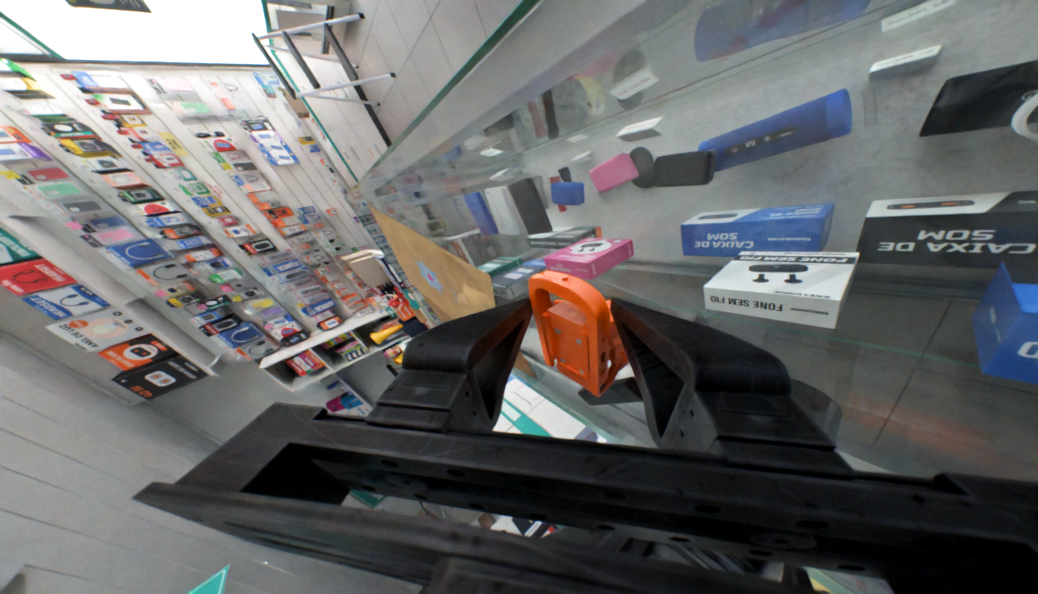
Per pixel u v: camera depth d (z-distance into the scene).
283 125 2.278
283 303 2.507
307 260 2.484
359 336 2.852
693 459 0.052
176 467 2.045
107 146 1.704
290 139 2.320
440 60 1.455
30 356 1.754
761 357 0.062
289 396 2.807
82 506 1.467
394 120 2.207
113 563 1.415
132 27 1.537
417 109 1.881
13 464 1.363
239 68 2.060
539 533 1.112
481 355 0.081
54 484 1.436
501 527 2.605
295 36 2.329
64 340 1.851
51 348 1.826
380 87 2.058
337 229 2.646
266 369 2.231
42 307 1.632
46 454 1.491
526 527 2.554
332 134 2.193
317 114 2.115
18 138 1.556
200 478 0.053
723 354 0.064
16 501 1.289
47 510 1.351
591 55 0.114
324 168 2.363
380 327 2.755
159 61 1.828
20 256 1.569
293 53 1.692
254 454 0.056
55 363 1.834
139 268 1.971
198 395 2.398
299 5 2.027
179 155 1.980
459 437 0.057
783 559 0.055
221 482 0.052
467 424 0.074
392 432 0.059
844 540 0.052
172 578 1.573
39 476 1.410
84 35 1.513
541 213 0.525
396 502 3.811
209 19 1.610
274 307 2.365
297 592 2.160
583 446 0.056
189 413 2.386
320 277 2.584
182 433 2.289
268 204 2.239
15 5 1.279
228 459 0.056
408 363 0.075
